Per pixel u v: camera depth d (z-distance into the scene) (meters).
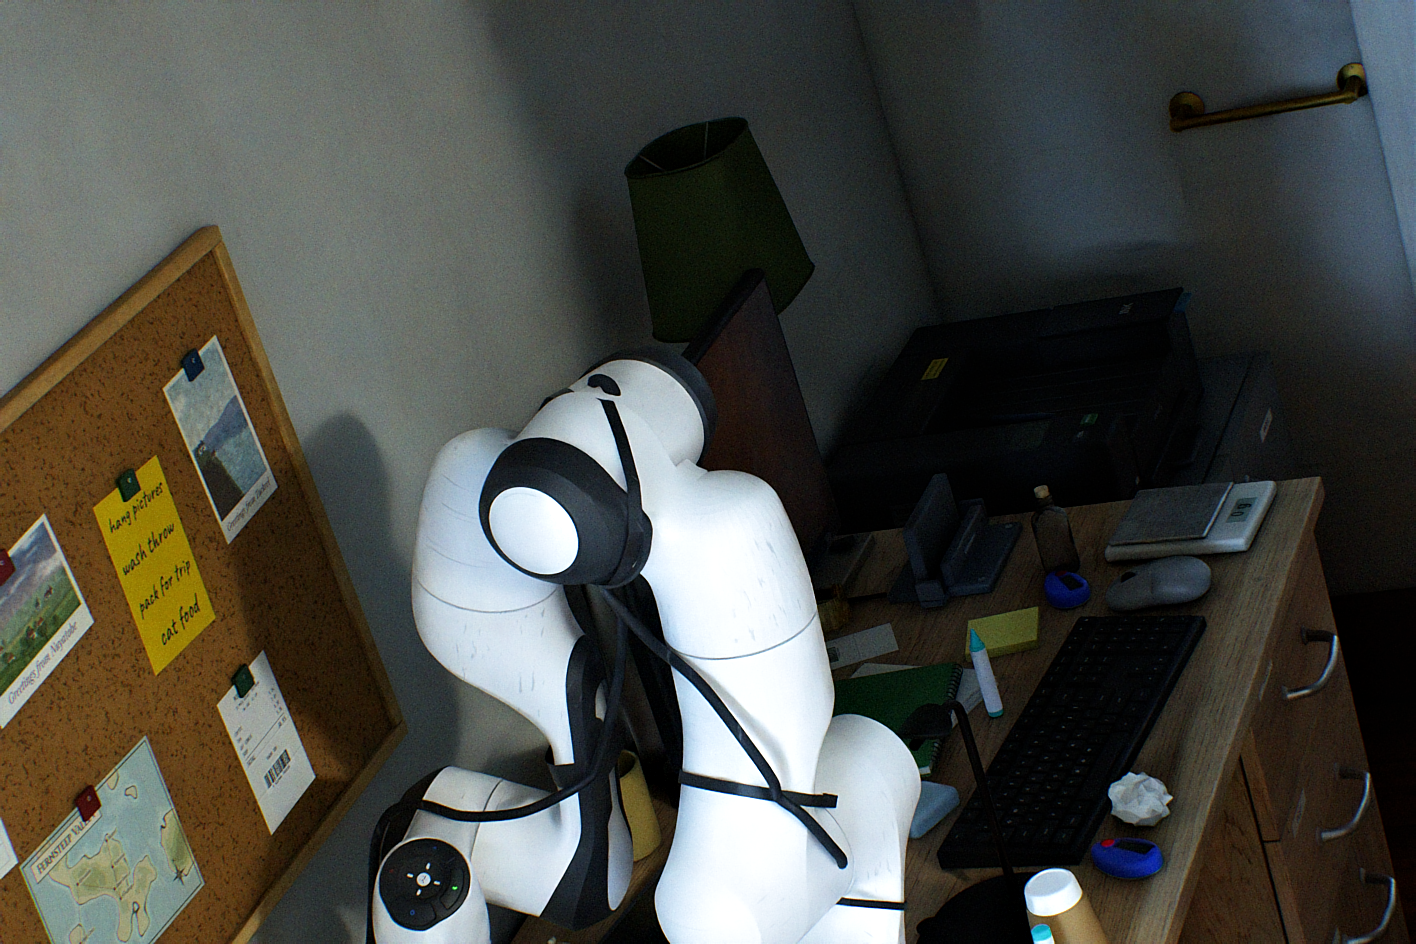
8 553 2.322
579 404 2.133
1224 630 3.107
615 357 2.205
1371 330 4.160
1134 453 3.668
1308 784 3.236
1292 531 3.263
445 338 3.021
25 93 2.436
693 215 3.253
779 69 3.903
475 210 3.110
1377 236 4.095
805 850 2.194
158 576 2.499
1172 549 3.276
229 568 2.598
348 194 2.883
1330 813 3.309
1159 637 3.091
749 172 3.297
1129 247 4.214
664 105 3.566
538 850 2.358
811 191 3.953
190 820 2.500
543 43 3.297
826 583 3.443
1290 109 3.981
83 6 2.523
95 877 2.371
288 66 2.811
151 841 2.444
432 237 3.022
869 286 4.102
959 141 4.220
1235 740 2.915
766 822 2.180
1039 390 3.873
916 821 2.897
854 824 2.248
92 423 2.443
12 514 2.334
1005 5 4.108
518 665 2.254
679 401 2.178
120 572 2.452
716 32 3.732
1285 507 3.320
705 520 2.115
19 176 2.416
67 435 2.411
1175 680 3.035
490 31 3.187
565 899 2.358
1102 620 3.151
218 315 2.629
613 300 3.379
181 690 2.511
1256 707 3.078
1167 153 4.134
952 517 3.450
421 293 2.988
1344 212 4.094
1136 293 4.243
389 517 2.880
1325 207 4.099
